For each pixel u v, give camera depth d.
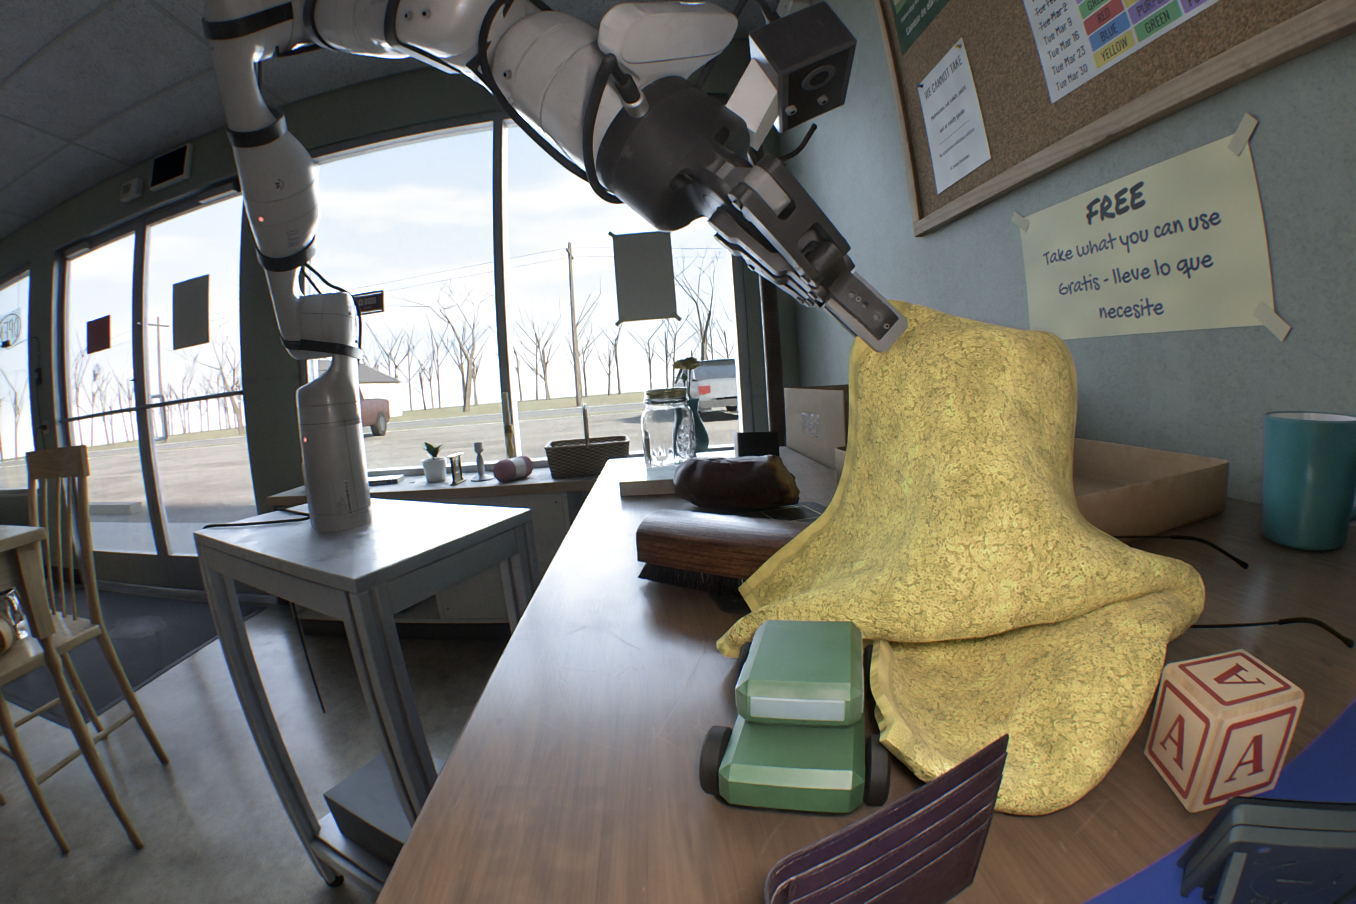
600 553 0.461
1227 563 0.256
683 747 0.193
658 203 0.246
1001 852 0.115
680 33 0.212
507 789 0.167
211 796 0.808
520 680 0.249
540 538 1.776
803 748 0.151
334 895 0.646
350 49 0.302
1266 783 0.086
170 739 0.963
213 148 1.847
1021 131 0.649
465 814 0.151
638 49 0.202
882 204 1.210
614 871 0.129
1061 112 0.555
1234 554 0.266
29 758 0.625
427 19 0.239
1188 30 0.316
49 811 0.450
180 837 0.648
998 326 0.221
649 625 0.312
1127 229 0.503
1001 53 0.640
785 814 0.151
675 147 0.228
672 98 0.229
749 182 0.199
